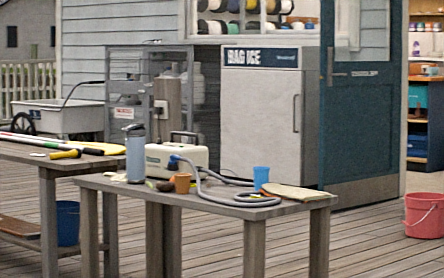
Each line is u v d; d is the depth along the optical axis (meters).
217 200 3.250
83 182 3.806
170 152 3.724
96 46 9.565
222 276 4.573
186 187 3.450
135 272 4.641
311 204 3.306
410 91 8.443
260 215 3.105
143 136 3.682
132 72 9.133
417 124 8.969
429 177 7.982
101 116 9.237
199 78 7.861
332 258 4.952
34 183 7.584
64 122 8.909
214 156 8.368
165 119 4.117
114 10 9.290
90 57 9.637
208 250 5.158
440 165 8.392
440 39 10.180
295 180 6.737
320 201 3.344
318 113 6.808
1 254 4.979
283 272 4.651
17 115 9.266
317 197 3.303
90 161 4.104
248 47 6.994
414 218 5.433
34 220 5.979
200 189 3.457
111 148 4.385
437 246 5.209
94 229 3.867
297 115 6.678
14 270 4.627
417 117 8.618
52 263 4.186
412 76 8.260
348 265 4.799
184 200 3.345
